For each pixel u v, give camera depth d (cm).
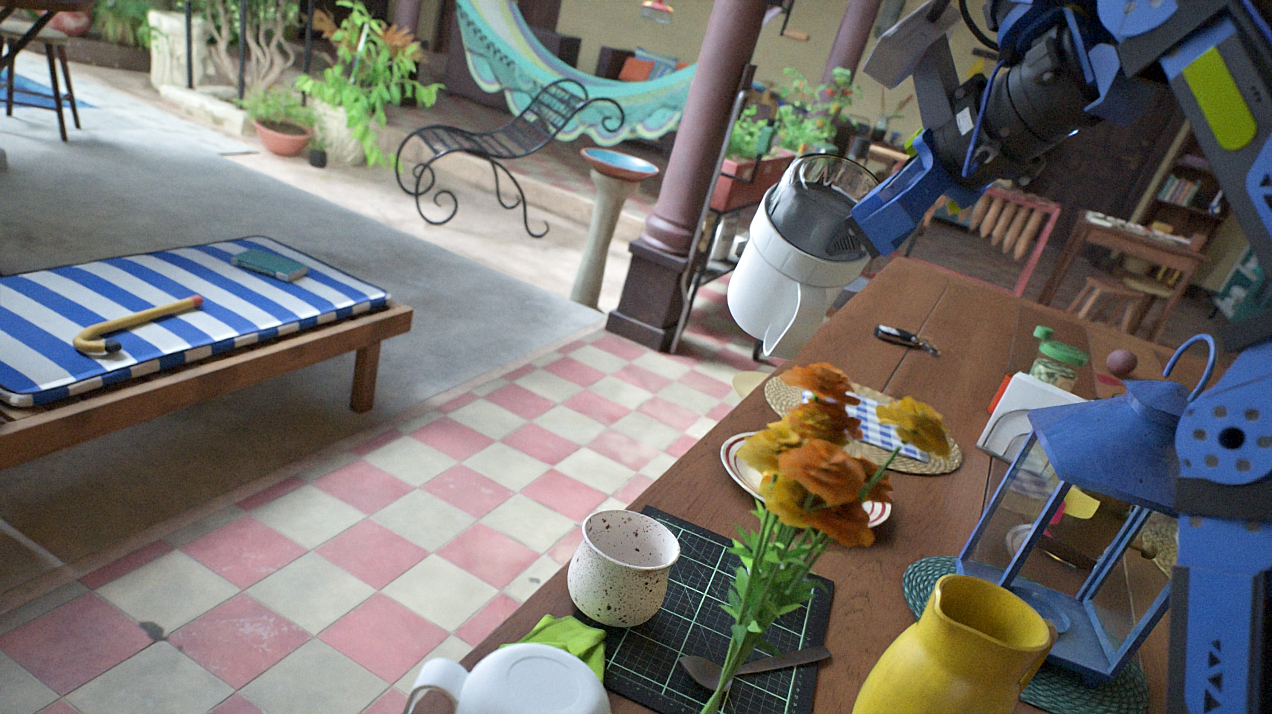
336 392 262.4
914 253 695.9
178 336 195.2
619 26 1009.1
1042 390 129.0
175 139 469.5
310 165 555.0
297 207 415.0
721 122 322.4
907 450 126.6
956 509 114.9
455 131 529.2
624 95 595.4
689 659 73.4
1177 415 75.7
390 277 361.2
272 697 156.1
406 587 191.3
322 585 185.4
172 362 189.3
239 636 167.0
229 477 211.4
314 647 169.1
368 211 496.9
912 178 59.4
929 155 57.4
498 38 636.5
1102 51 48.7
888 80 54.7
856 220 58.5
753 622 51.0
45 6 313.6
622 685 70.1
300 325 221.0
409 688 165.7
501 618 189.8
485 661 48.1
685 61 986.7
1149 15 44.7
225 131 580.8
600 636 72.8
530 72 634.9
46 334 181.4
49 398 166.0
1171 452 76.2
